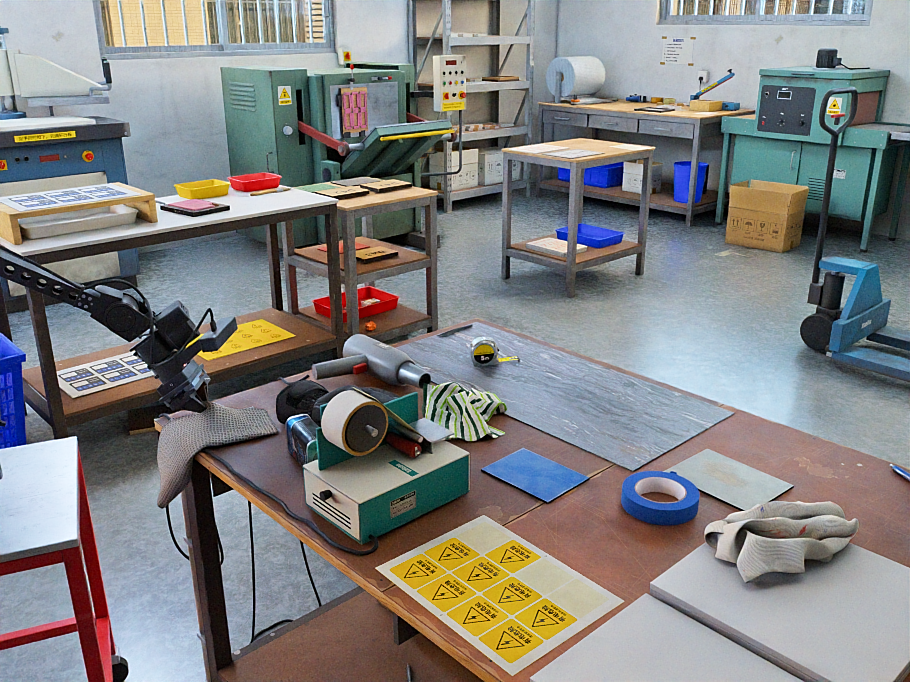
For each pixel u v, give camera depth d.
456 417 1.643
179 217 3.194
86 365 3.372
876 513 1.329
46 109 5.075
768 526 1.185
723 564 1.172
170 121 5.615
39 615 2.231
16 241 2.801
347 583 2.360
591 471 1.454
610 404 1.702
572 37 7.803
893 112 5.932
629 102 7.240
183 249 5.806
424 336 2.075
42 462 1.684
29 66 4.598
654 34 7.171
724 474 1.436
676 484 1.366
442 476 1.323
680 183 6.553
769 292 4.886
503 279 5.131
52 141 4.384
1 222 2.852
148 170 5.599
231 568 2.424
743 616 1.069
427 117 7.113
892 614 1.072
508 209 4.989
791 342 4.127
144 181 5.599
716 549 1.205
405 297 4.798
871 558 1.184
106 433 3.217
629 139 7.615
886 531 1.282
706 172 6.864
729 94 6.804
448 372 1.857
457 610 1.110
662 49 7.148
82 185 4.591
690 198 6.371
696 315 4.505
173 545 2.530
